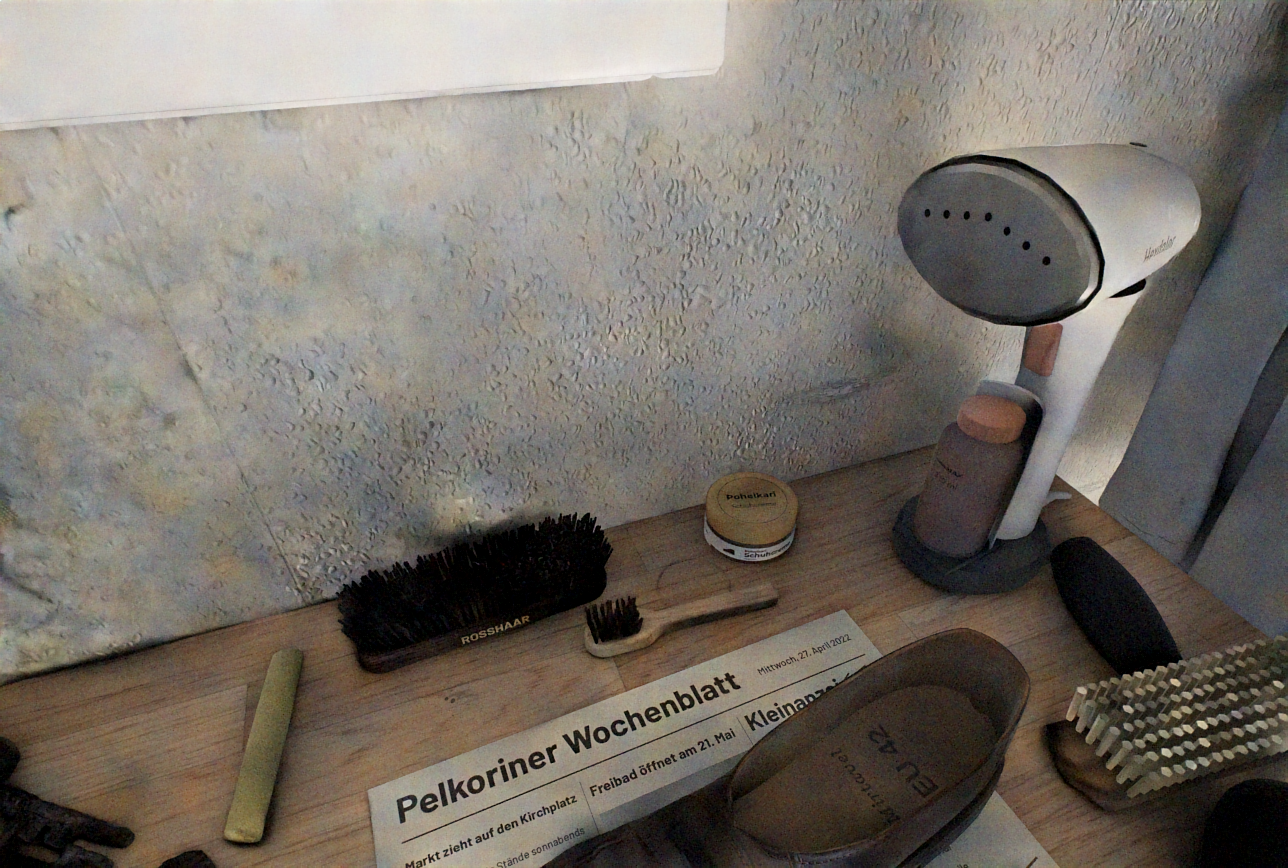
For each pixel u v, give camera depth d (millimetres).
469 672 409
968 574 442
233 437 371
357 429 394
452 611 399
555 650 421
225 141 292
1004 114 419
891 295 474
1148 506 591
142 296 316
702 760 365
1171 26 424
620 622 415
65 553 377
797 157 389
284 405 370
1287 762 365
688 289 415
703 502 533
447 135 320
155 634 429
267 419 372
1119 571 418
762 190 393
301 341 353
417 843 334
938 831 312
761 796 328
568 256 376
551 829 338
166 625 428
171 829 340
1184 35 431
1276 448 490
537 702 394
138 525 382
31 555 371
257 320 340
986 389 418
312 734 379
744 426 500
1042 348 378
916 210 334
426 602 404
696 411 475
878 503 522
